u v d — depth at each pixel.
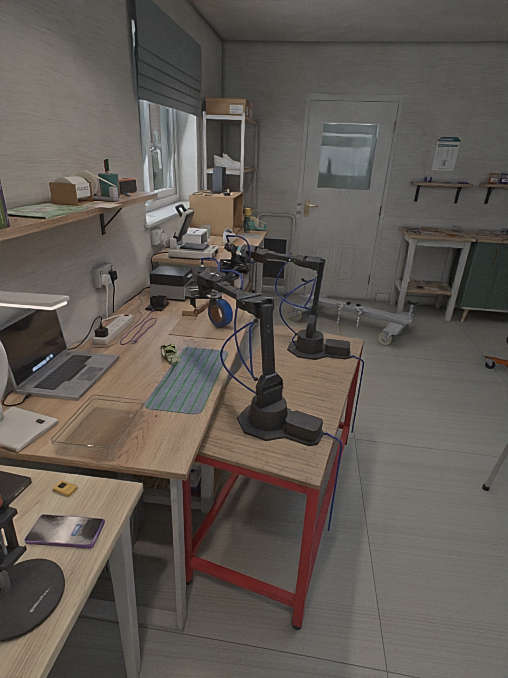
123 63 2.090
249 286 4.725
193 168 3.526
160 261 2.597
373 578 1.665
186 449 1.202
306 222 4.554
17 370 1.428
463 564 1.743
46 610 0.768
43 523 0.944
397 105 4.006
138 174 2.372
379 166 4.236
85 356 1.666
